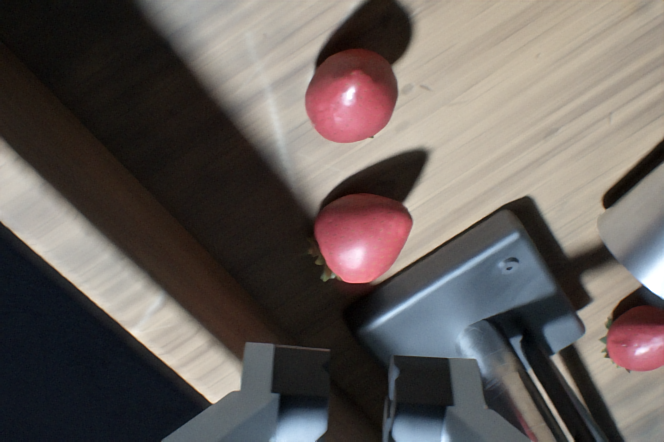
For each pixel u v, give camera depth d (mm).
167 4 333
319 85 348
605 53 399
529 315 453
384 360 442
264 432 232
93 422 916
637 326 475
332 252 389
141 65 343
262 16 346
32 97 315
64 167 305
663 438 569
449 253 428
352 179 398
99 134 353
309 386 235
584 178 435
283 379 236
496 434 226
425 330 439
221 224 391
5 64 310
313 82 352
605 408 536
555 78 399
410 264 434
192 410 986
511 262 428
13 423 872
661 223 418
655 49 406
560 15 383
